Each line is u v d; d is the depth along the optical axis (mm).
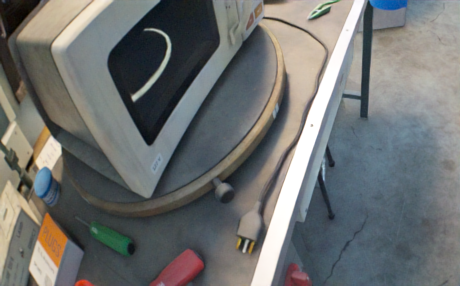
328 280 1129
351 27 755
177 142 405
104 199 331
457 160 1597
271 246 377
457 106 1878
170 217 383
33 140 402
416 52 2243
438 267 1182
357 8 822
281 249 378
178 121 405
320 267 1170
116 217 356
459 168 1561
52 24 234
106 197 334
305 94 589
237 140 446
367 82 1621
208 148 431
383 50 2242
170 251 343
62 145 362
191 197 385
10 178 257
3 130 270
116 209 330
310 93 591
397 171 1543
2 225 144
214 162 414
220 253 358
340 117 1783
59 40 181
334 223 1328
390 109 1842
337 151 1616
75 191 362
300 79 618
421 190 1467
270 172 464
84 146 374
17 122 335
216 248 362
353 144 1653
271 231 394
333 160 1548
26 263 166
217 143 439
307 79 619
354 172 1530
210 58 482
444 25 2528
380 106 1856
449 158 1606
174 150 420
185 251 325
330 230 1301
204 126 460
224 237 377
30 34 224
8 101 297
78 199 353
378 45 2283
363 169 1545
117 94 272
